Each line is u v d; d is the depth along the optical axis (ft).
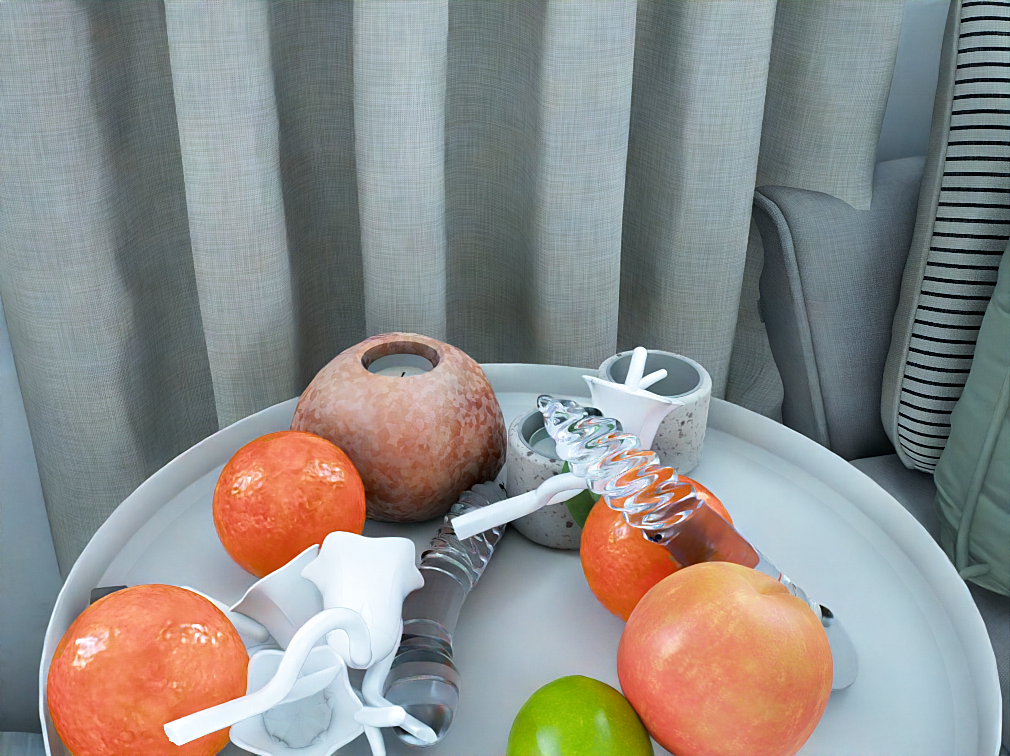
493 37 2.302
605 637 1.642
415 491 1.787
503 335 2.638
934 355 2.462
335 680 1.361
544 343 2.415
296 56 2.256
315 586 1.490
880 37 2.391
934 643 1.638
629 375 1.770
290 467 1.603
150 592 1.301
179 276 2.472
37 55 1.937
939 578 1.709
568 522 1.785
